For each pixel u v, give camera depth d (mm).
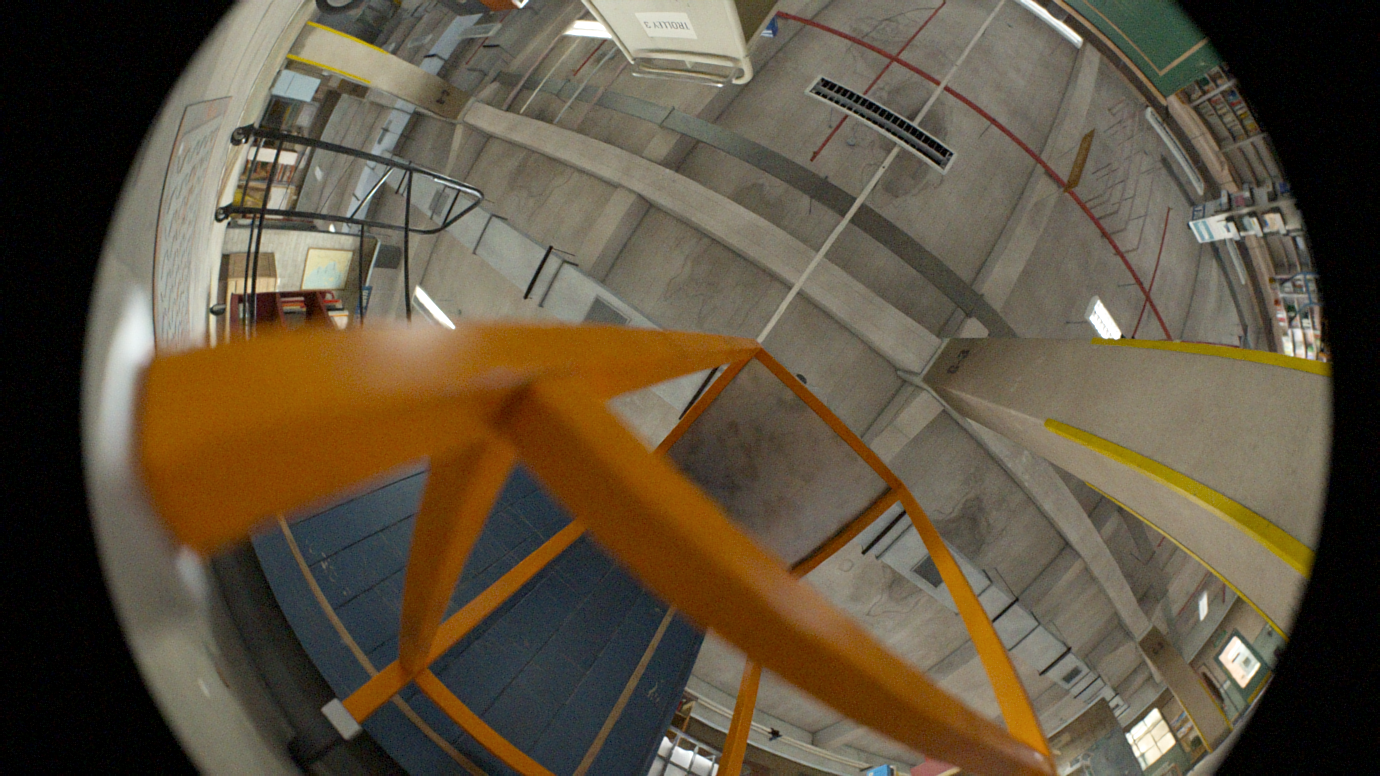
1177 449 294
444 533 110
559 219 3379
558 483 87
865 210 2332
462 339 72
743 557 88
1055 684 2717
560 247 3437
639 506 82
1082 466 763
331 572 267
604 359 123
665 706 442
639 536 84
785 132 2653
